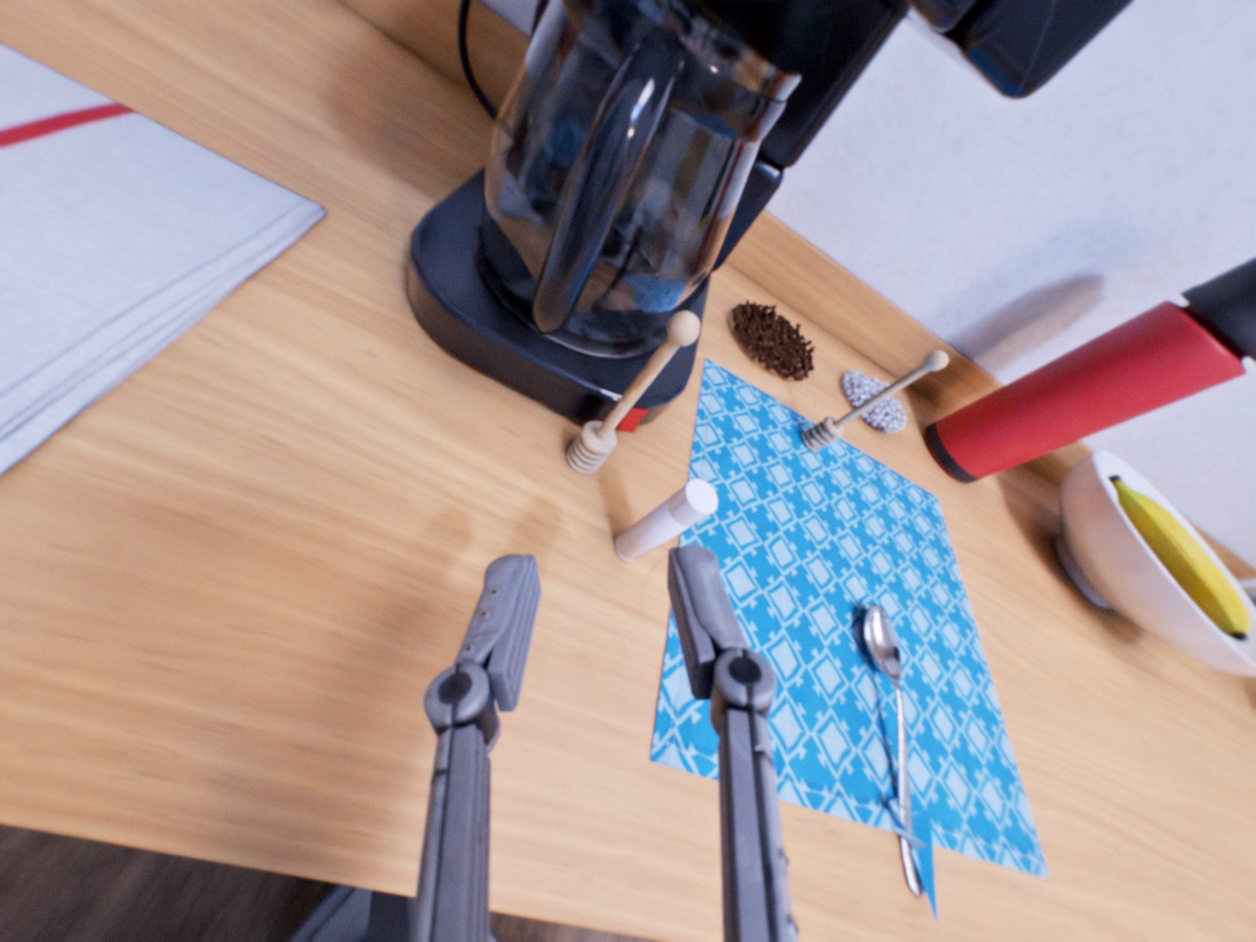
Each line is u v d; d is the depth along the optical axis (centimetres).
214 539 14.4
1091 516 40.3
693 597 9.6
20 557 12.2
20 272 15.1
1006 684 30.9
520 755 15.4
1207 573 39.6
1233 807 37.2
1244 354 29.6
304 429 17.5
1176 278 37.9
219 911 63.0
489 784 7.4
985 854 22.5
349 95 29.5
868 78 32.4
